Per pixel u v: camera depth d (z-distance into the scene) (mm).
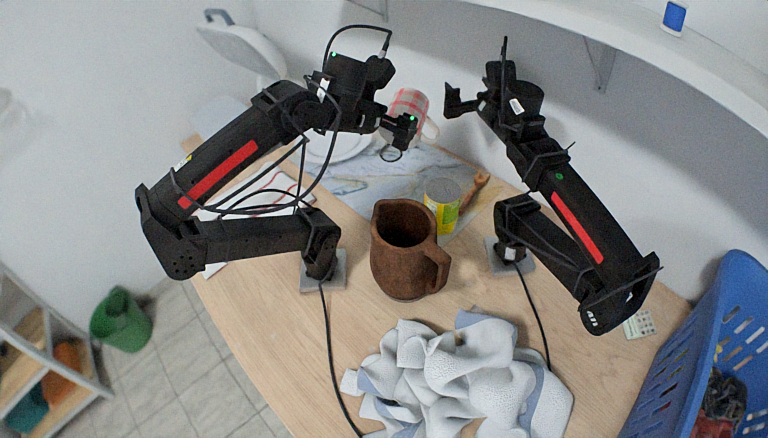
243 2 1208
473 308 606
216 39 972
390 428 465
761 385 306
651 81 417
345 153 897
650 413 339
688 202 466
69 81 807
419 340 508
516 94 451
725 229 414
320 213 595
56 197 963
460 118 831
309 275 654
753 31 213
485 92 555
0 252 767
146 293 1583
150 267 1547
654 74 406
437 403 449
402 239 649
